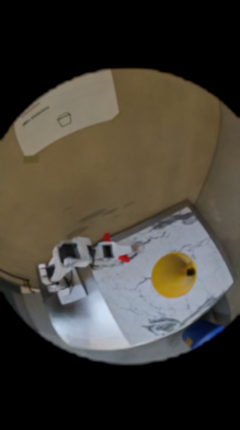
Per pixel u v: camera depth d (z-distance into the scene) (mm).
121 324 309
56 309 343
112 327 303
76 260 192
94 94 106
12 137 74
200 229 481
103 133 190
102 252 239
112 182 308
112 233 529
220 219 511
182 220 521
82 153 207
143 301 360
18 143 100
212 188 494
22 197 195
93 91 99
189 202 573
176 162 341
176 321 282
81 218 363
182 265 337
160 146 269
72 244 217
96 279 429
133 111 167
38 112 77
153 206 498
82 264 208
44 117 98
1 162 90
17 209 205
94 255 237
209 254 410
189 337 447
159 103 158
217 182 440
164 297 356
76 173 237
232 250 449
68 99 93
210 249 421
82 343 227
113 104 140
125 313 338
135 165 293
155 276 393
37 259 424
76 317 328
